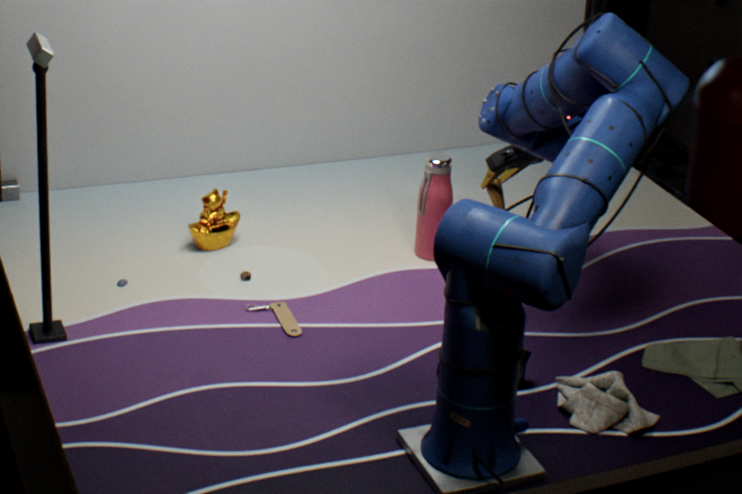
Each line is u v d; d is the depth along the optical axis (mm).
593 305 2643
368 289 2692
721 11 4914
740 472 2892
